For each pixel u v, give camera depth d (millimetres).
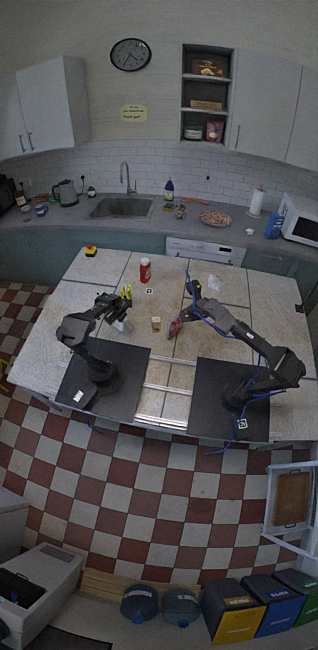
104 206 1904
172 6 485
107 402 946
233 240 1439
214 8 447
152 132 1416
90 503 1204
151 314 1267
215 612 431
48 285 2434
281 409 913
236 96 867
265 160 1387
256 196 1521
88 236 1702
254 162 1429
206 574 825
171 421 897
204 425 875
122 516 1152
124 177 1779
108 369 940
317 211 1277
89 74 1031
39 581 477
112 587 748
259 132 1018
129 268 1501
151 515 1158
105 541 1022
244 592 547
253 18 442
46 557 748
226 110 1085
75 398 902
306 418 869
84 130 1350
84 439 1499
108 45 816
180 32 686
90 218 1624
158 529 1090
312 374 1005
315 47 458
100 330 1207
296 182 1443
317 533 507
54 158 1674
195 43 624
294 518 935
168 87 1089
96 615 466
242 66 688
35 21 516
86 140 1431
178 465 1382
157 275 1455
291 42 514
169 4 471
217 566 862
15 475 1274
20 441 1450
